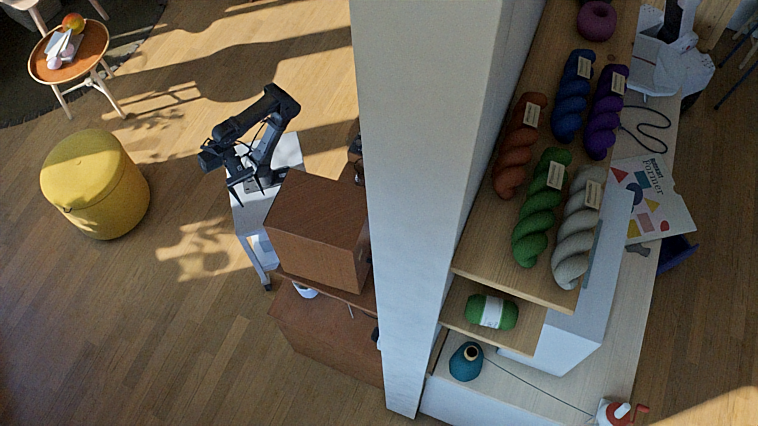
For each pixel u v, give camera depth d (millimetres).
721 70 2994
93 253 2536
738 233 2464
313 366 2246
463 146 514
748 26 2956
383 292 957
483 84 434
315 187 1089
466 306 1128
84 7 3460
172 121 2920
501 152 947
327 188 1086
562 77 1024
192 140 2849
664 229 1677
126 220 2491
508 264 881
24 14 3227
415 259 780
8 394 2193
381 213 702
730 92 2713
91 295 2427
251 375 2233
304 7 3331
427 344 1121
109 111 2980
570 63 1033
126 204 2434
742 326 2235
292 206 1069
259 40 3200
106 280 2464
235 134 1701
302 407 2162
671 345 2216
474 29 390
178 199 2671
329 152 2777
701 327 2246
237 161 1777
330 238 1032
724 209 2533
